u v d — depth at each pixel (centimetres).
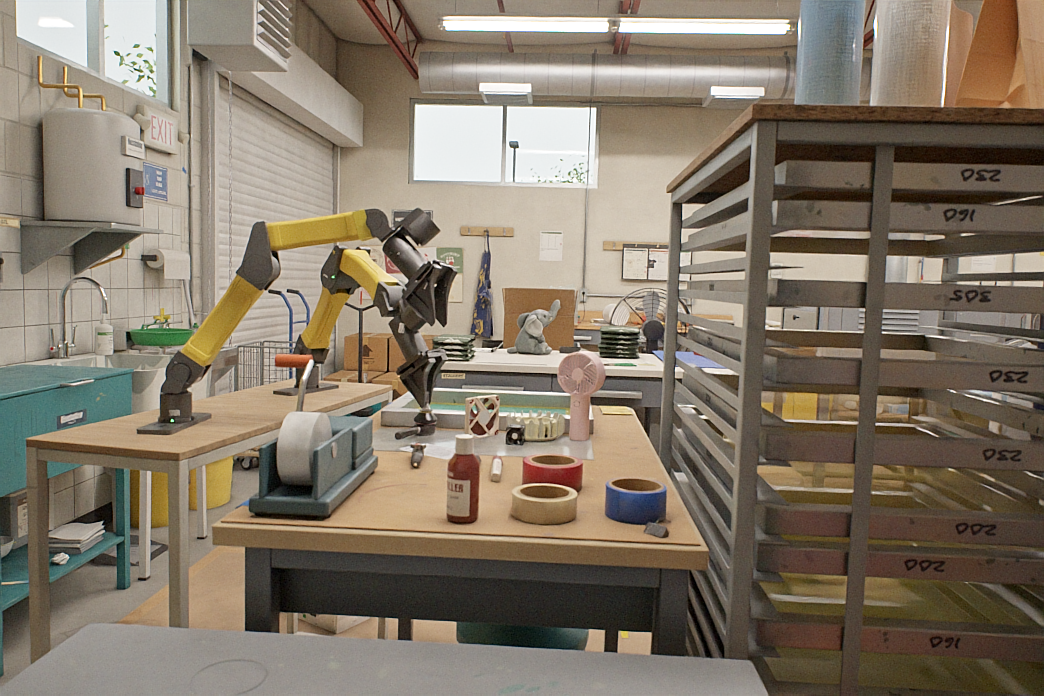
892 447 108.0
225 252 488.1
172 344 369.9
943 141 101.4
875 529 109.8
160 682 91.2
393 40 609.5
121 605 286.1
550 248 720.8
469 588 116.5
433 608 117.0
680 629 108.7
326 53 689.4
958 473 160.2
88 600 289.6
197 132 455.3
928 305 106.9
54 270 331.6
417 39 699.0
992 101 119.8
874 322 106.1
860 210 105.7
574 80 601.8
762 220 103.5
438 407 210.9
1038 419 134.5
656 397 324.1
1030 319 414.1
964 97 121.5
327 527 108.7
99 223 306.0
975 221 104.9
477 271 726.8
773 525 110.6
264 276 154.2
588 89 607.0
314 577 117.8
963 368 106.9
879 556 109.7
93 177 309.7
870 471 107.7
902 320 418.9
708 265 148.3
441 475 138.3
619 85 602.3
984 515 110.2
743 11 599.1
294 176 611.4
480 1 600.6
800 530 110.4
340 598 117.8
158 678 92.1
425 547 106.8
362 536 107.3
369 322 736.9
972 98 121.0
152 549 343.4
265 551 111.4
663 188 710.5
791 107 101.2
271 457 113.3
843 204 105.8
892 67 124.1
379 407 605.8
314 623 274.9
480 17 527.9
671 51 700.4
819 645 110.8
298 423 114.0
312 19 642.5
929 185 105.3
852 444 108.3
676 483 178.8
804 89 120.8
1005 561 108.7
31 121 314.7
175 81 433.4
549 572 109.1
